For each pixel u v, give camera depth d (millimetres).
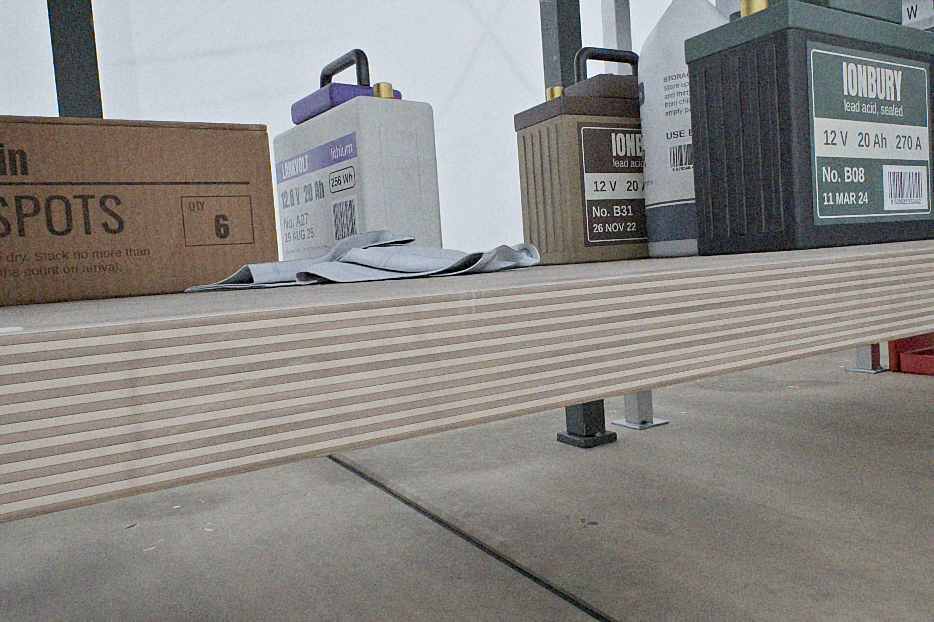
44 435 110
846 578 530
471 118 1358
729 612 492
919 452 823
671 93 573
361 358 136
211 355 122
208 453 122
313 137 632
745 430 973
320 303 133
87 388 113
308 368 131
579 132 626
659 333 177
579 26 939
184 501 833
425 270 432
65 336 111
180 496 854
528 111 660
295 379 130
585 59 669
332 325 133
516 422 1120
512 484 807
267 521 743
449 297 146
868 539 595
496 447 975
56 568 658
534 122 653
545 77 954
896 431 917
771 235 440
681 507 698
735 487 745
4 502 107
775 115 429
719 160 465
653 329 176
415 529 689
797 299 205
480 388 150
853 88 454
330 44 1213
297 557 641
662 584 539
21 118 445
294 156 666
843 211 449
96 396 113
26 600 594
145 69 1068
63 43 713
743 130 450
